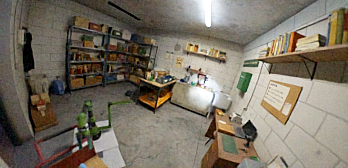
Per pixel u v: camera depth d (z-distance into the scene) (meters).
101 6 1.983
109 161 0.943
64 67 1.927
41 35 1.194
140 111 2.388
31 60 0.886
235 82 2.750
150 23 3.125
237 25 1.654
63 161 0.335
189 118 2.620
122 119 1.888
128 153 1.184
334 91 0.238
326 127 0.236
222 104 2.568
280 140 0.586
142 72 3.963
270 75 1.104
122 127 1.668
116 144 0.889
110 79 3.313
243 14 1.225
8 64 0.358
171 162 1.221
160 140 1.633
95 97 2.290
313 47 0.341
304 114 0.439
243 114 1.608
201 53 2.966
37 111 0.765
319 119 0.301
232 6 1.151
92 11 2.163
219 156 0.769
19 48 0.590
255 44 1.839
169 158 1.288
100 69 2.853
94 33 2.506
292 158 0.383
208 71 3.192
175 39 3.530
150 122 2.078
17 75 0.522
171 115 2.580
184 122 2.385
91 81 2.581
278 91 0.846
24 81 0.775
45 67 1.448
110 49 2.962
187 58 3.433
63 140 0.878
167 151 1.419
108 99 2.435
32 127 0.687
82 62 2.310
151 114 2.395
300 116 0.472
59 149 0.736
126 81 4.249
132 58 4.048
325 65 0.325
